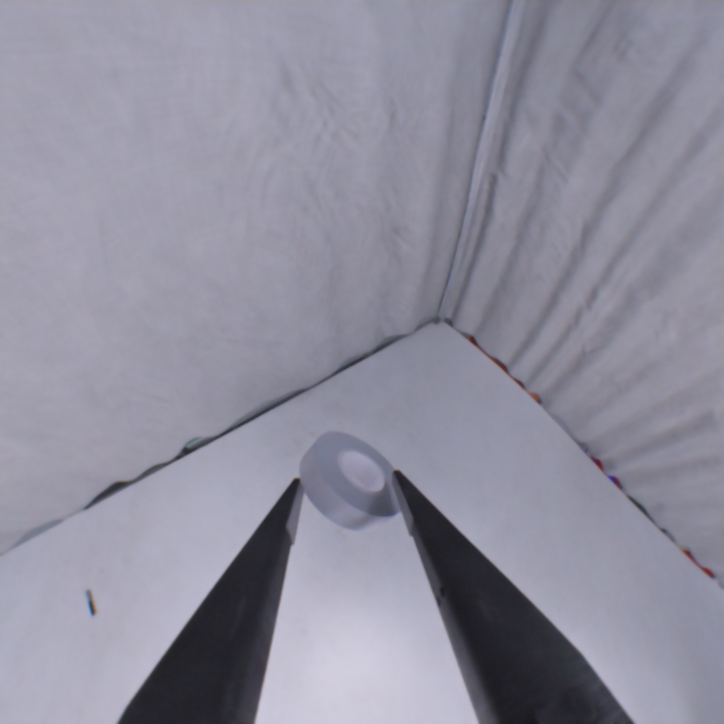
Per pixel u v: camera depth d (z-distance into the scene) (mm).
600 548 246
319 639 200
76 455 209
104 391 219
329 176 259
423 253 483
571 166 223
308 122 180
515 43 151
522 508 348
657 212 152
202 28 66
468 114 266
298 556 304
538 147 254
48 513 195
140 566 222
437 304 709
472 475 414
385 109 206
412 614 231
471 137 309
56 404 160
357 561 305
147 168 123
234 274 277
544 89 178
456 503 376
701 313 148
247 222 237
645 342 240
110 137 85
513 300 500
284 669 161
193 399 351
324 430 483
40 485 178
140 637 147
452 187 406
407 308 605
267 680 147
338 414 510
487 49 169
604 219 224
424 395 549
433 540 68
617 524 269
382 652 187
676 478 208
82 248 117
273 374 463
